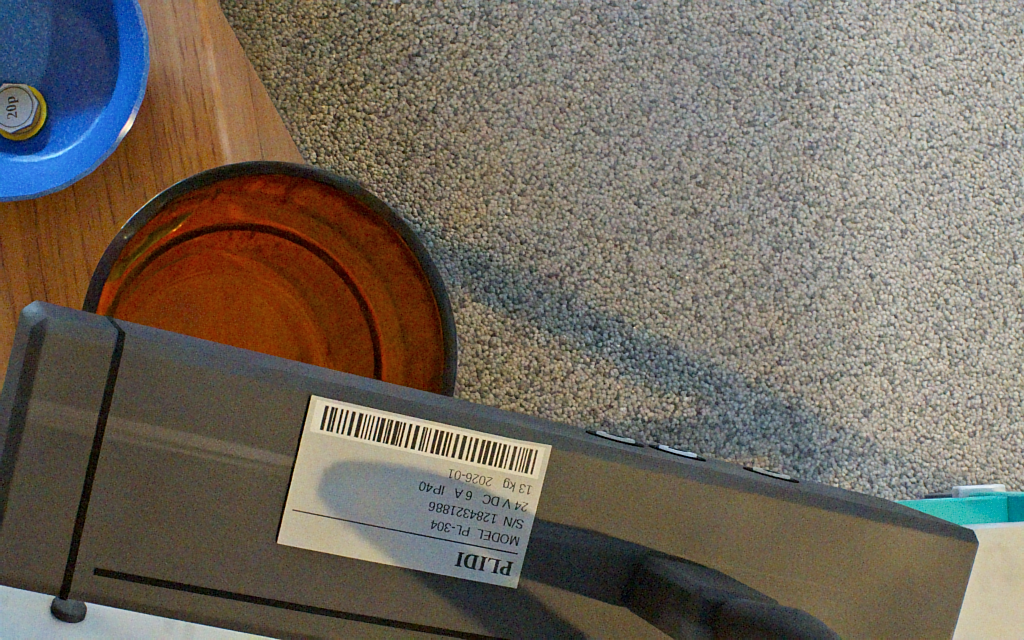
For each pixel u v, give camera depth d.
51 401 0.184
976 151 1.505
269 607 0.194
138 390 0.187
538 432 0.203
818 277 1.499
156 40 0.698
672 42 1.508
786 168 1.503
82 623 0.283
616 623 0.208
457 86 1.505
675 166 1.503
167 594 0.191
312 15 1.508
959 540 0.222
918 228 1.501
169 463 0.189
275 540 0.194
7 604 0.280
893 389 1.495
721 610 0.191
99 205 0.695
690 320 1.497
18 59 0.693
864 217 1.501
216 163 0.696
